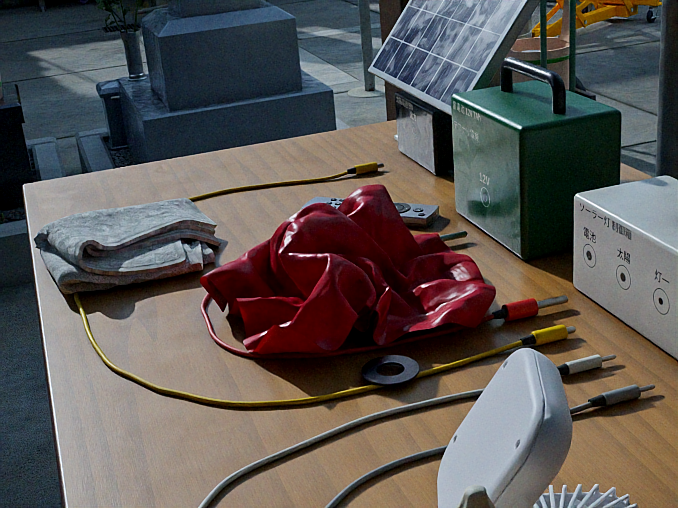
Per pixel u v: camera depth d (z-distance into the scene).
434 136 1.128
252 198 1.130
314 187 1.147
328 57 5.378
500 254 0.925
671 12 1.294
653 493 0.585
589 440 0.639
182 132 2.949
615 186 0.818
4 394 2.257
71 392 0.754
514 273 0.884
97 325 0.858
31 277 2.842
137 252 0.951
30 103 4.967
